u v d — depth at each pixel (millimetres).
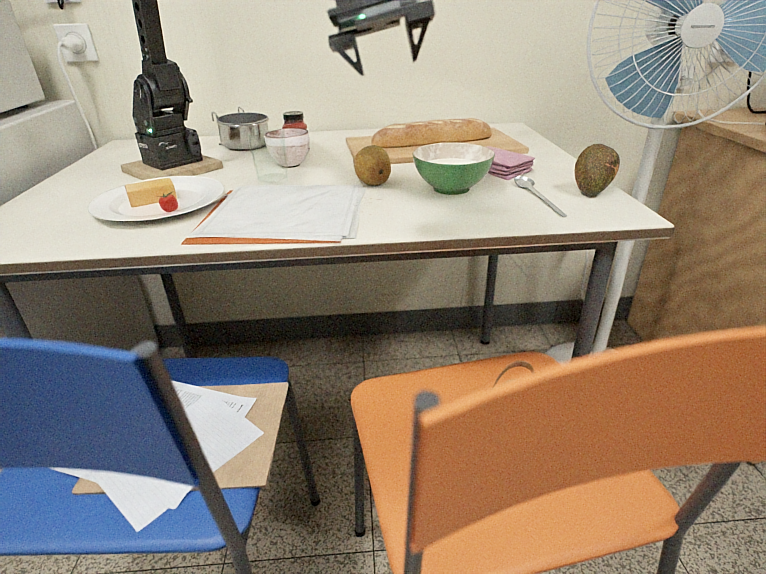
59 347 380
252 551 1073
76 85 1271
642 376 375
